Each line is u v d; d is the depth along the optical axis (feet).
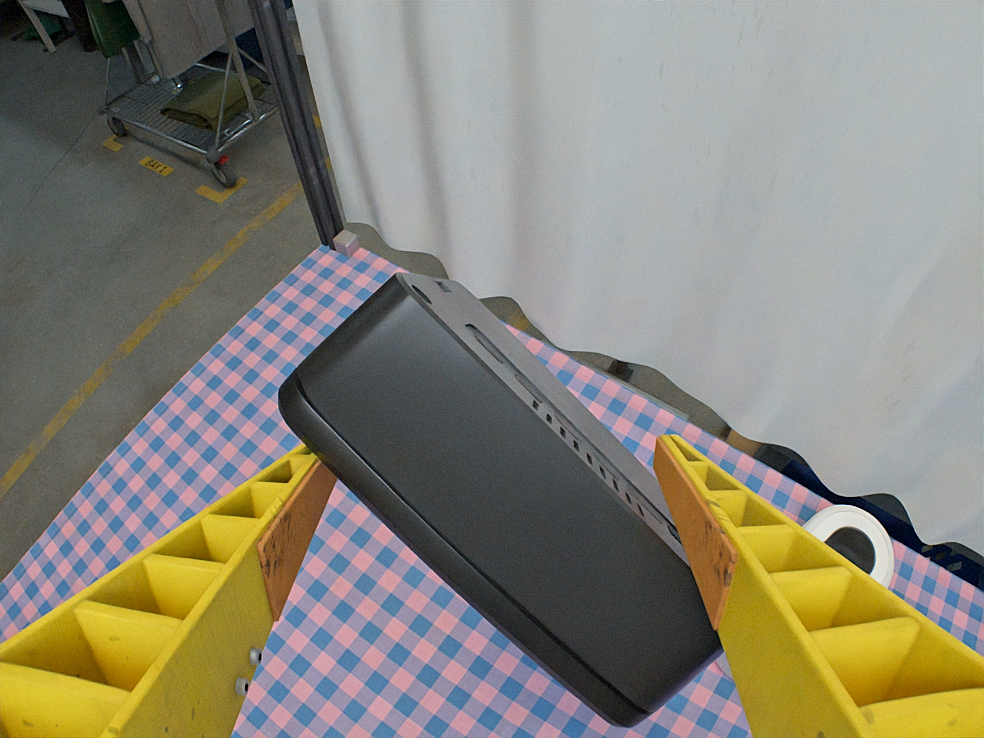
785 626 0.217
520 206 1.448
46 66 9.813
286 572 0.314
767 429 1.464
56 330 5.694
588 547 0.348
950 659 0.185
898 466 1.266
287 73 1.392
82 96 8.739
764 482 1.457
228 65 5.791
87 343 5.568
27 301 5.975
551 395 0.462
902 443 1.159
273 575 0.294
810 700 0.186
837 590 0.249
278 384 1.667
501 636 1.284
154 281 5.991
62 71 9.535
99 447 4.894
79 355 5.486
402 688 1.223
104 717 0.166
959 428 1.098
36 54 10.282
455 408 0.347
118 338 5.582
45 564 1.362
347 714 1.189
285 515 0.316
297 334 1.761
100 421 5.046
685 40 0.888
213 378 1.685
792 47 0.774
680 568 0.344
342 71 1.419
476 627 1.297
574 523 0.347
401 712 1.193
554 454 0.344
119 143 7.640
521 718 1.181
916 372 1.018
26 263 6.351
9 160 7.829
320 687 1.222
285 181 6.768
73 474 4.742
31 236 6.642
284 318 1.797
